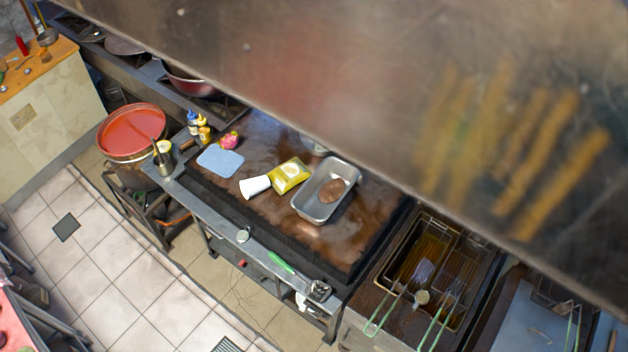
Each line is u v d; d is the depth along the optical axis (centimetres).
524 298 136.5
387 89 38.0
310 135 51.2
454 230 162.2
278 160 181.1
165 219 245.0
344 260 150.4
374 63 36.8
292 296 231.5
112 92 311.3
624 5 18.9
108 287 229.8
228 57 51.5
